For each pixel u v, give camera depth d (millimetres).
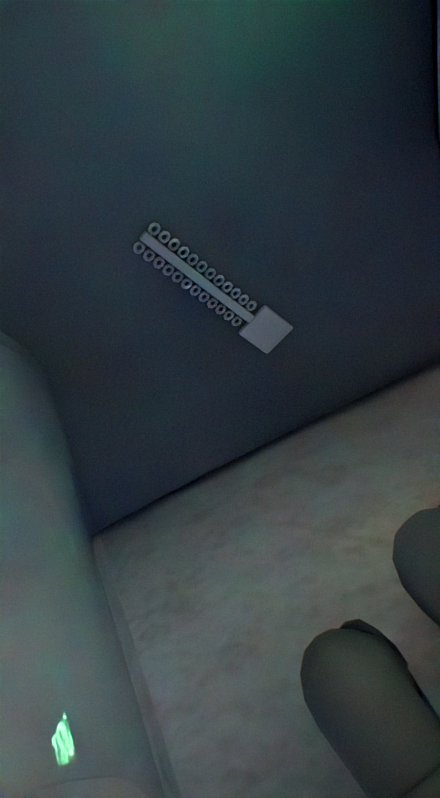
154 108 141
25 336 167
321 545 188
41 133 137
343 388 213
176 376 190
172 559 207
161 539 215
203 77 140
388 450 203
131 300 169
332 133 156
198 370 191
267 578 188
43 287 159
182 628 188
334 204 169
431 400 212
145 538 219
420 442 201
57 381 179
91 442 197
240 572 193
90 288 163
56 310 164
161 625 191
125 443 201
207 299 174
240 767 157
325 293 186
